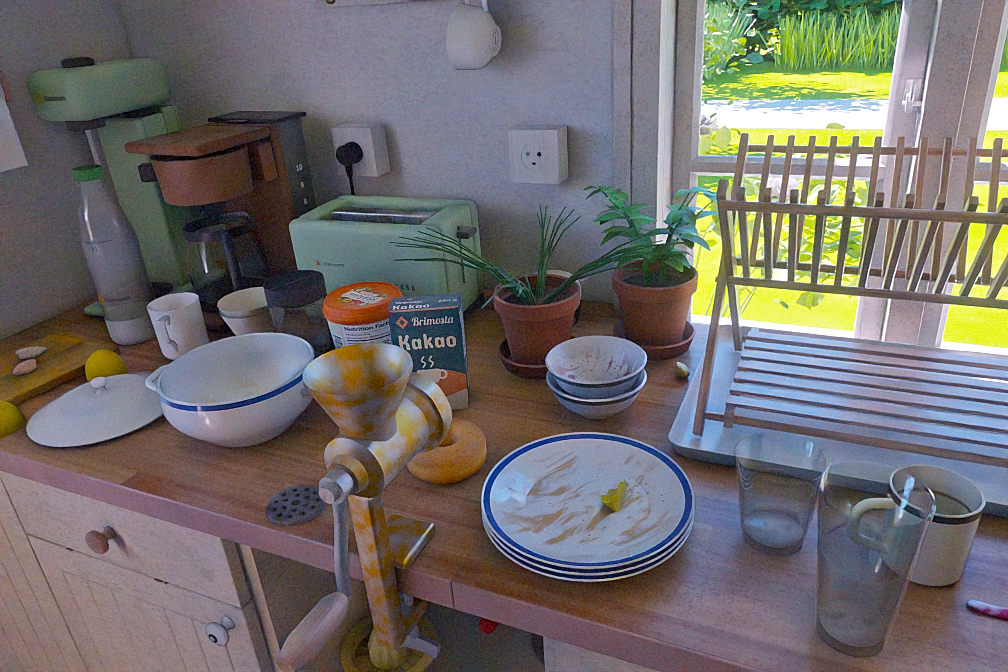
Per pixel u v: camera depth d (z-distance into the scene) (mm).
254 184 1262
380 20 1184
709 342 854
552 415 921
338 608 618
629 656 619
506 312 971
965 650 571
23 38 1239
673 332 1024
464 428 834
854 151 863
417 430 666
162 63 1407
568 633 638
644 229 1047
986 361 872
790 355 1013
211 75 1371
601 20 1044
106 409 958
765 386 943
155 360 1145
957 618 599
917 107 970
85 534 958
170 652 1002
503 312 976
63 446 918
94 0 1345
